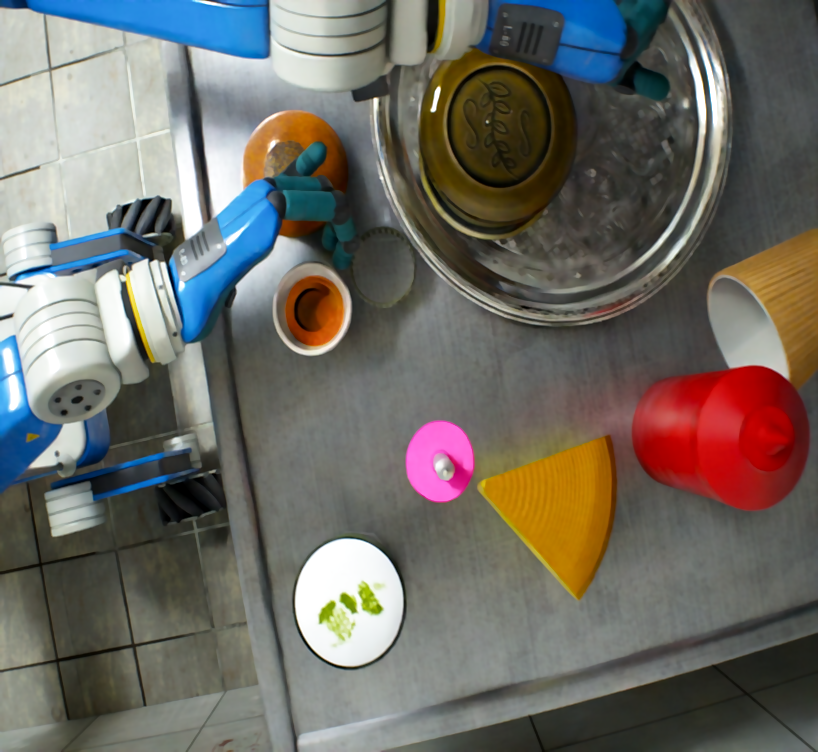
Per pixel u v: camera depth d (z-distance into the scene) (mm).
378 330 767
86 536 1641
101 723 1567
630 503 760
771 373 577
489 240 745
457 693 756
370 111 741
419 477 760
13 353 657
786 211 767
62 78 1669
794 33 772
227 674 1631
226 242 652
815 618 744
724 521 759
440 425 761
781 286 673
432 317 767
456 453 761
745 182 768
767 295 670
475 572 760
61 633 1636
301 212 666
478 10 513
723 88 736
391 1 511
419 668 757
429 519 761
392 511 762
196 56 776
